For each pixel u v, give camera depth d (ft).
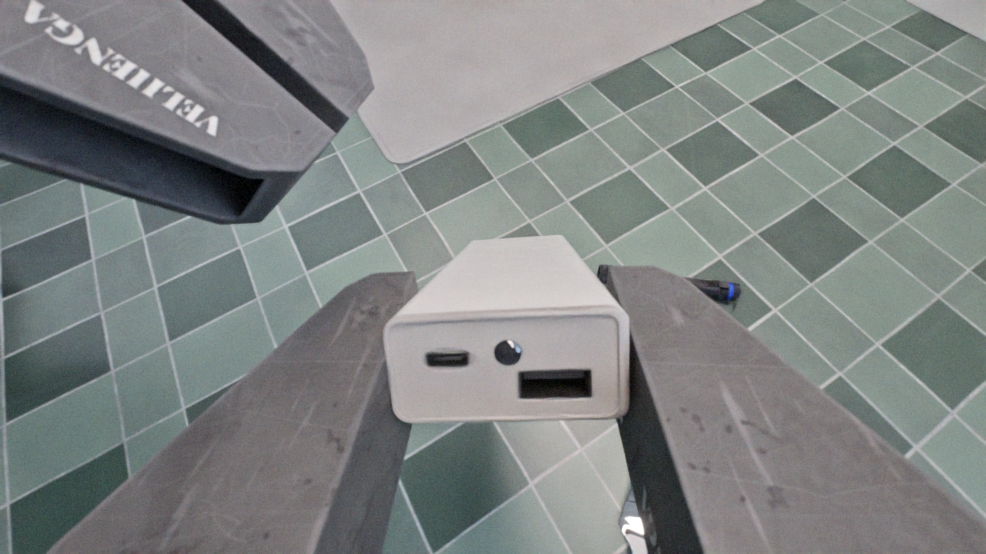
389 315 0.262
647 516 0.211
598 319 0.222
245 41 0.208
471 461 0.837
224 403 0.214
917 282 0.988
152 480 0.181
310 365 0.231
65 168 0.195
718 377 0.205
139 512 0.169
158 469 0.185
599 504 0.794
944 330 0.931
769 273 1.011
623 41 1.434
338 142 1.263
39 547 0.790
